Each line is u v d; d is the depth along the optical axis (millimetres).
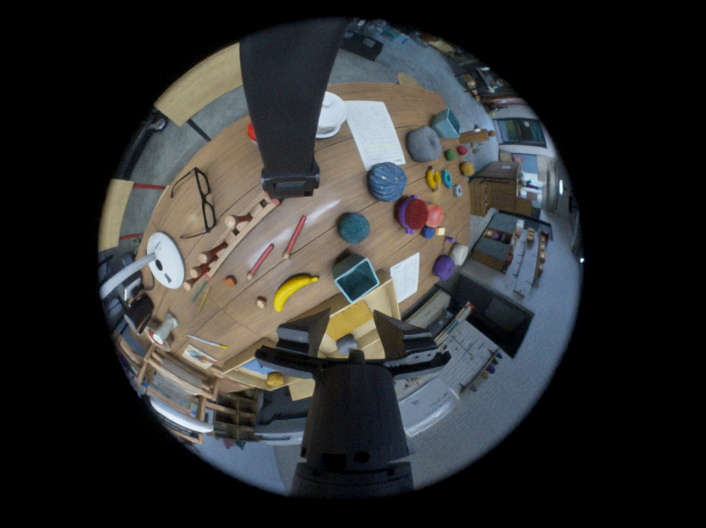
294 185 141
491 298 1630
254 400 1374
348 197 292
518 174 685
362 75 497
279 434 396
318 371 75
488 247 1898
